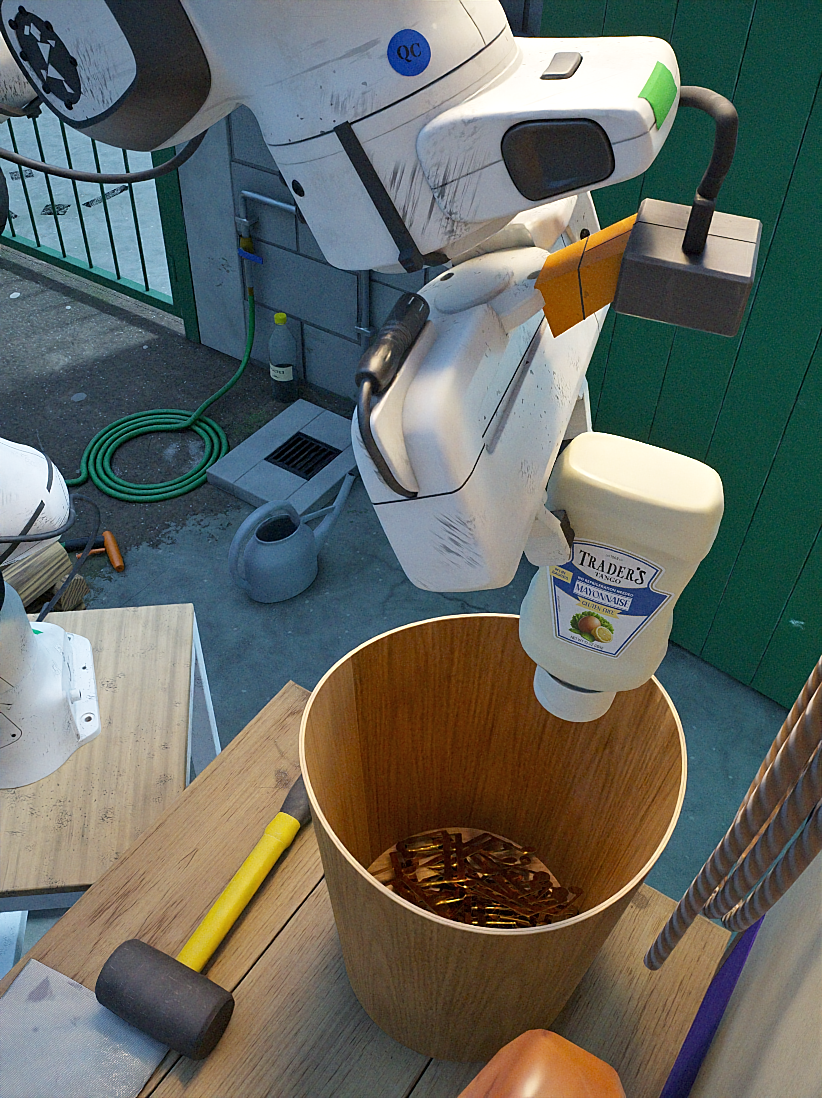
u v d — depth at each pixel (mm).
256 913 836
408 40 269
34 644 1000
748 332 1638
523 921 762
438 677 745
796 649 1929
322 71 274
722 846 401
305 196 310
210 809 909
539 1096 73
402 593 2268
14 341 3001
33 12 302
